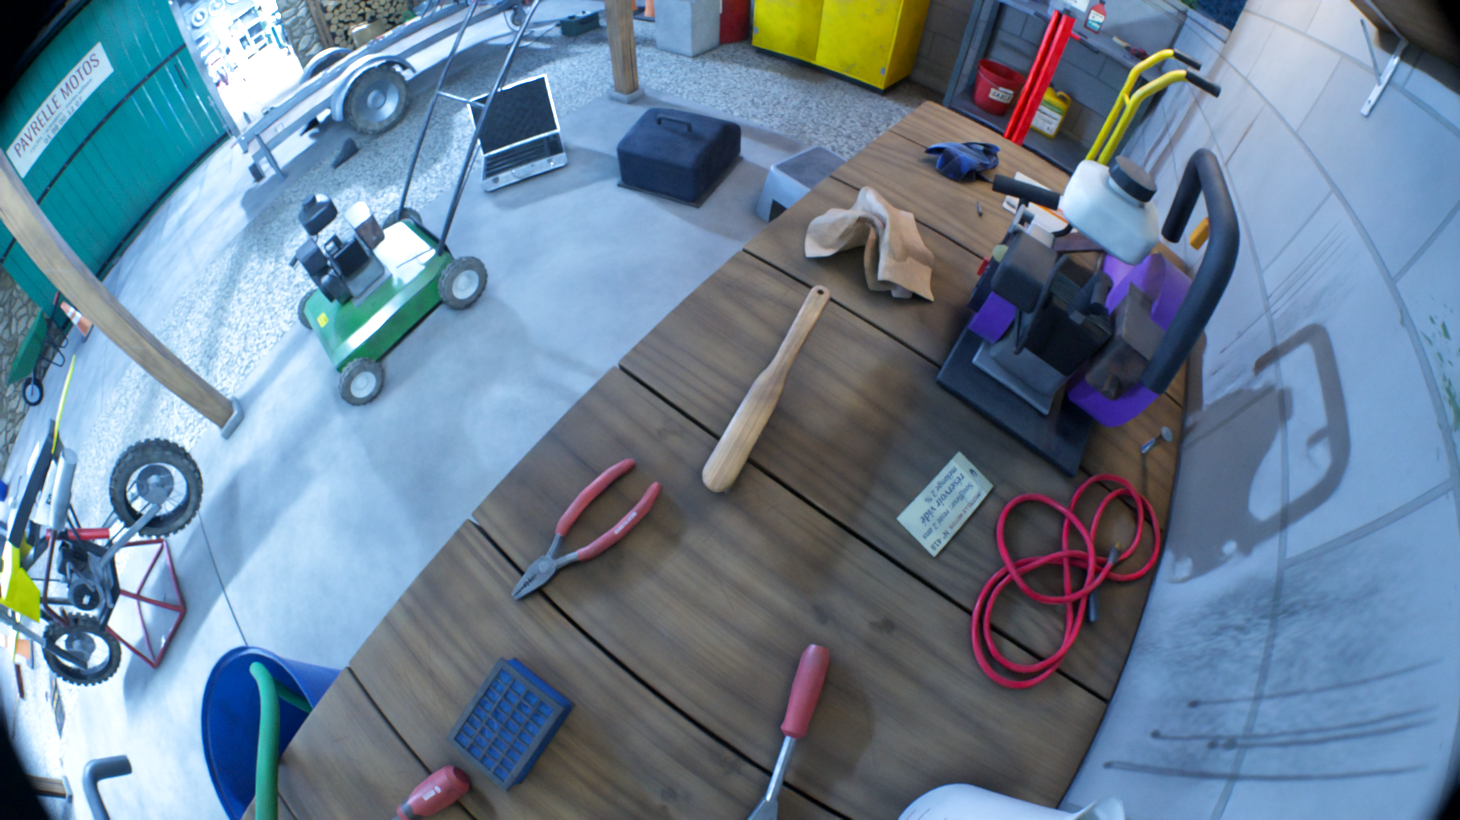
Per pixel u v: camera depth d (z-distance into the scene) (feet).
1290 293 1.141
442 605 1.304
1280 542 0.823
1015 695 1.243
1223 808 0.480
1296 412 0.952
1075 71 6.128
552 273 5.391
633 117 7.149
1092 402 1.452
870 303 1.940
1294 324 1.078
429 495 4.064
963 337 1.838
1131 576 1.397
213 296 5.298
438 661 1.216
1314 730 0.372
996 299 1.502
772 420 1.671
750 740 1.190
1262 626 0.740
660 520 1.492
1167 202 3.146
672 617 1.354
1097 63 5.709
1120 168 1.107
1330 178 0.869
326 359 4.728
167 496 2.831
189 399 3.360
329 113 8.403
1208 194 0.831
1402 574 0.310
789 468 1.592
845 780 1.133
